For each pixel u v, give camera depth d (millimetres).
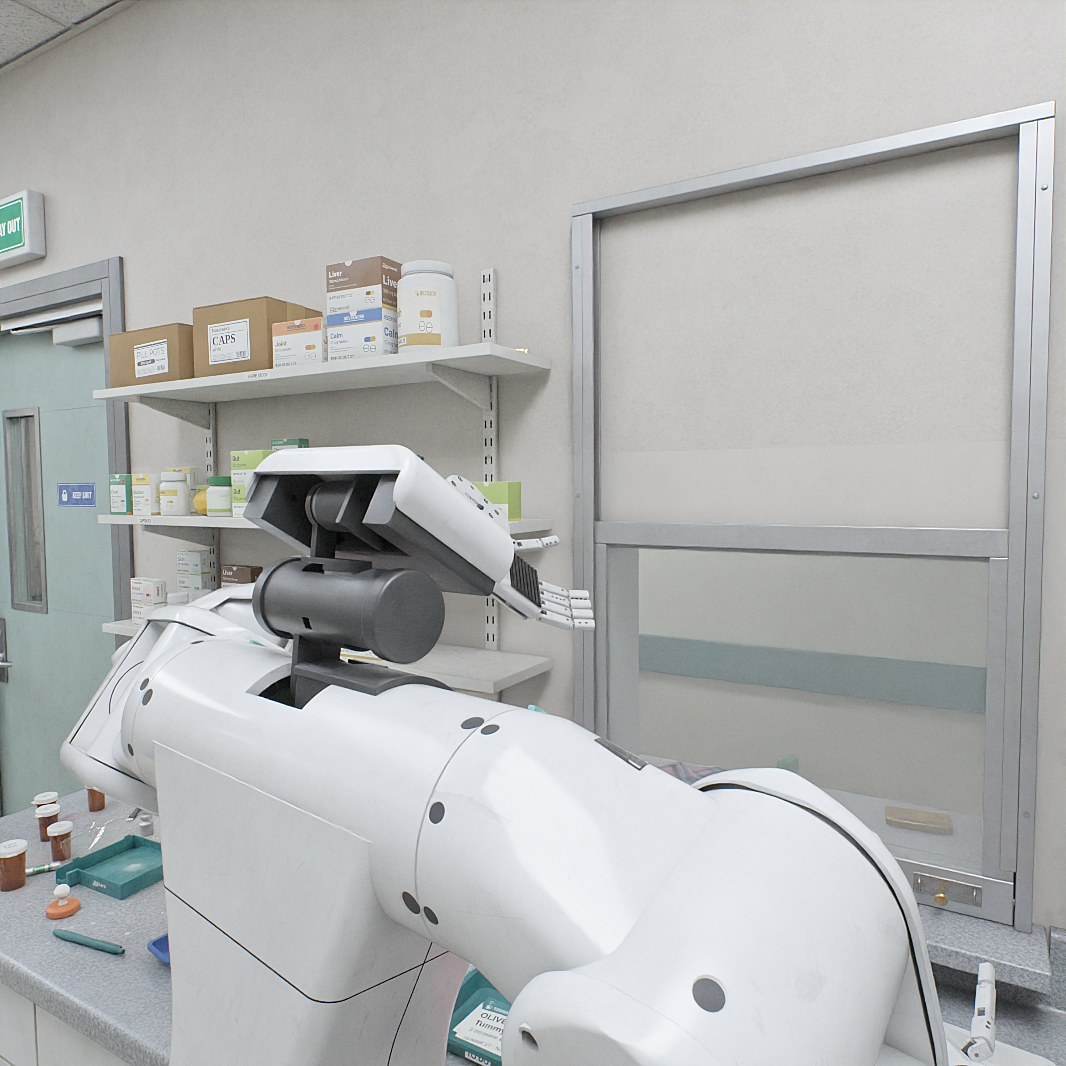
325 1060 333
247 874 360
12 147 2142
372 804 311
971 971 926
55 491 2294
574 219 1233
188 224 1773
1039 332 925
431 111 1406
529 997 244
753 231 1124
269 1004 341
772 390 1122
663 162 1188
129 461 1932
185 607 571
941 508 1018
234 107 1674
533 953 258
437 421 1436
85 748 583
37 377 2312
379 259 1263
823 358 1084
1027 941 947
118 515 1633
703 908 253
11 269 2178
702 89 1151
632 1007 221
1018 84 951
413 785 303
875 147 1004
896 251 1029
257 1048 345
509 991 273
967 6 974
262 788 359
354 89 1497
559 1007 230
